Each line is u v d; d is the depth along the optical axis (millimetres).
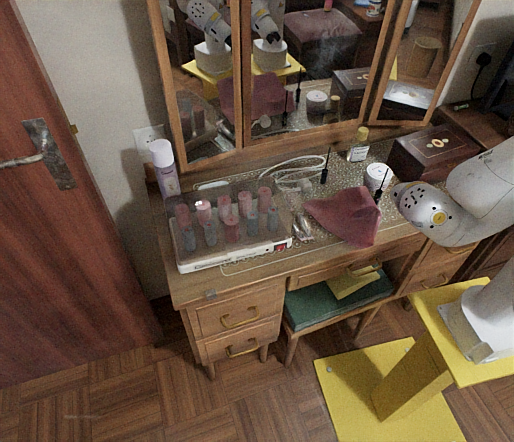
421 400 1123
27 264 931
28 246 888
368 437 1273
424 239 994
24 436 1267
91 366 1424
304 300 1134
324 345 1494
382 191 963
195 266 822
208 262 828
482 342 719
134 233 1210
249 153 1085
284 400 1357
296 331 1118
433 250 1062
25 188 768
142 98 879
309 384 1395
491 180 524
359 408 1333
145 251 1296
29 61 598
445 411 1331
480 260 1278
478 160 543
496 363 763
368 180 1012
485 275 1386
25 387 1370
